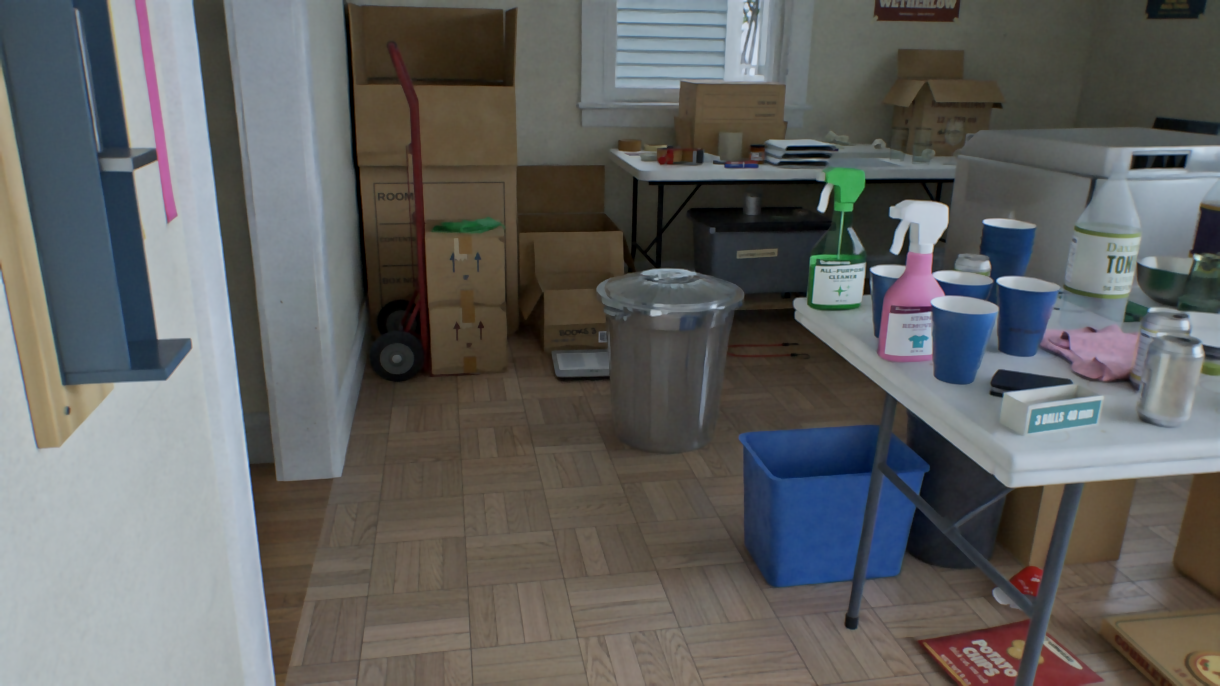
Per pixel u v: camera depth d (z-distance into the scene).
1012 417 1.218
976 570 2.229
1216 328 1.649
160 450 1.094
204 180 1.269
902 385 1.410
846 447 2.315
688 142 4.065
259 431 2.674
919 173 3.846
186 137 1.193
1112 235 1.566
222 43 2.347
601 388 3.344
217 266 1.321
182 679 1.144
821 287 1.737
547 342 3.695
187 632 1.172
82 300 0.762
